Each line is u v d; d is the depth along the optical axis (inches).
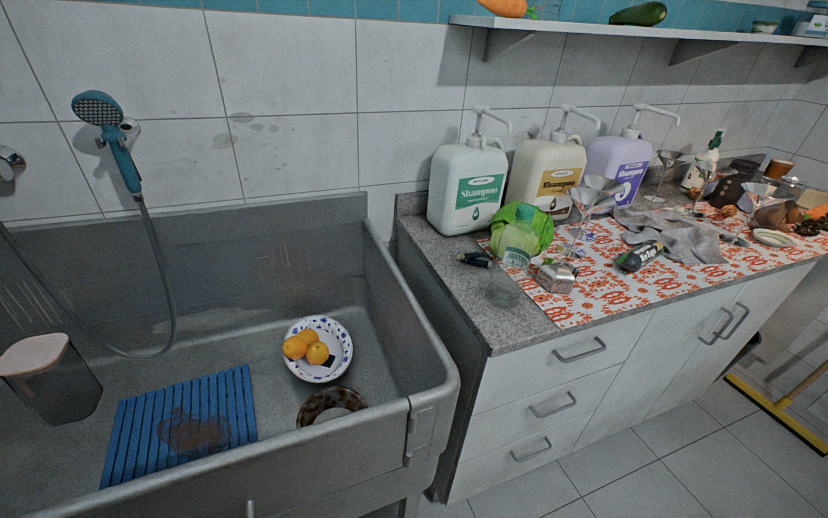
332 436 21.03
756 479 54.06
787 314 64.35
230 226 35.93
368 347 43.01
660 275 35.43
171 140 31.00
